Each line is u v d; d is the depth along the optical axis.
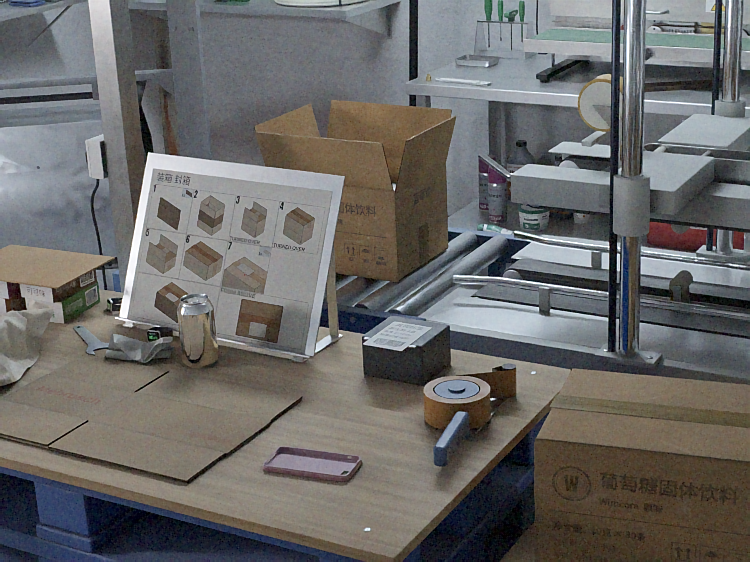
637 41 2.482
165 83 4.201
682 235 4.554
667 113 4.238
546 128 5.241
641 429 2.006
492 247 3.393
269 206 2.576
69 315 2.753
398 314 3.004
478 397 2.204
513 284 2.994
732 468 1.909
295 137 3.127
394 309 3.017
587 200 2.850
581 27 4.699
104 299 2.861
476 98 4.542
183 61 4.115
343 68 5.597
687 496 1.946
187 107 4.163
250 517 1.984
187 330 2.469
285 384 2.417
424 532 1.937
